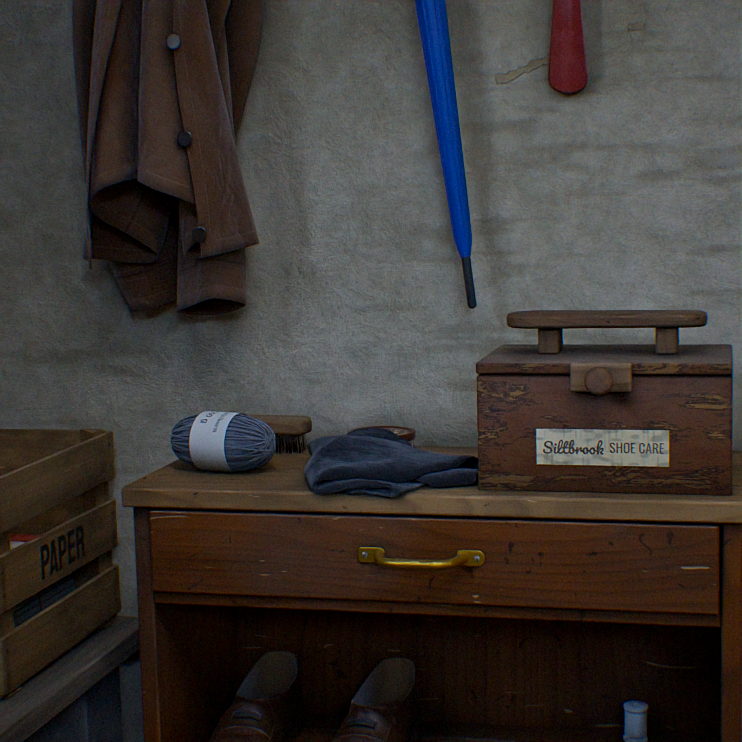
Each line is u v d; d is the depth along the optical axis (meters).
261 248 1.786
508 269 1.718
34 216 1.850
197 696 1.704
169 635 1.617
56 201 1.841
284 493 1.510
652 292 1.683
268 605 1.542
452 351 1.746
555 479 1.469
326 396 1.790
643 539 1.431
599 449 1.455
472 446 1.755
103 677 1.700
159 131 1.611
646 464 1.446
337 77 1.737
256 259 1.789
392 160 1.734
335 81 1.738
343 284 1.767
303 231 1.771
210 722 1.747
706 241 1.662
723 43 1.631
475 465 1.549
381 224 1.747
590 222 1.689
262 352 1.802
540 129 1.689
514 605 1.470
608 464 1.454
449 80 1.646
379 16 1.717
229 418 1.597
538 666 1.753
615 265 1.689
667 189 1.664
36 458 1.826
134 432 1.855
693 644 1.706
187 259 1.729
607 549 1.440
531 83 1.685
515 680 1.762
